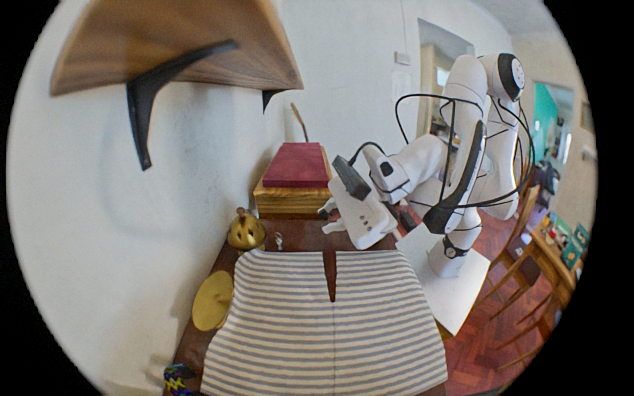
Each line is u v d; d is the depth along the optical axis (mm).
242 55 151
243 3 53
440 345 112
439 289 350
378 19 997
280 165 628
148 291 131
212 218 349
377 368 117
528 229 750
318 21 1063
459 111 225
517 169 1099
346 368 129
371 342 163
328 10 1006
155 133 181
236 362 133
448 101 244
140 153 153
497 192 231
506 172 209
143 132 145
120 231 114
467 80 197
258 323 207
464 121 217
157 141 187
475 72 179
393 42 1084
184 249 237
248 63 192
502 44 654
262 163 795
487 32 683
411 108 1338
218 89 352
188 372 88
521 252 345
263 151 809
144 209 161
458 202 220
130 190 138
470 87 196
